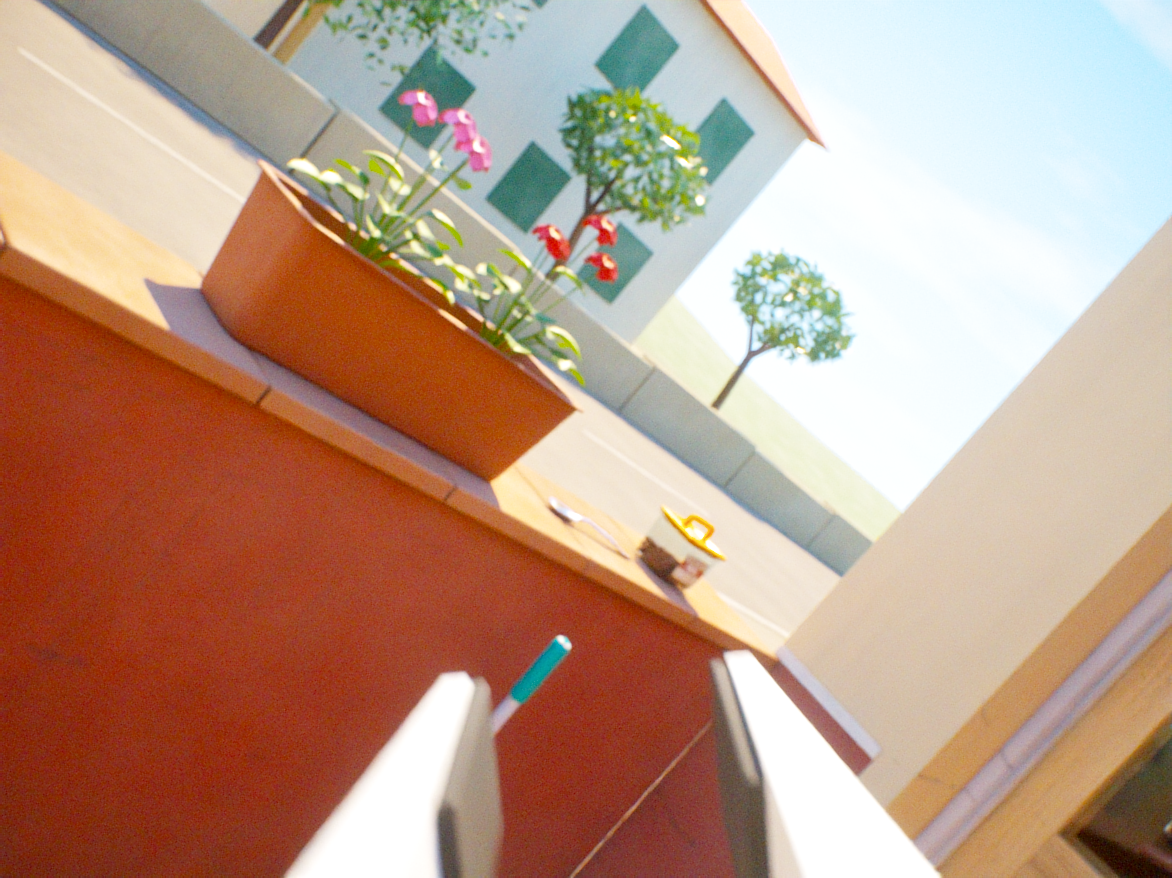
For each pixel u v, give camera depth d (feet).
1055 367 6.627
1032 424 6.577
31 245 3.434
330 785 5.488
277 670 4.891
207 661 4.661
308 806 5.488
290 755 5.226
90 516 4.016
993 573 6.382
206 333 3.981
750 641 6.711
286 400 4.094
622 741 6.624
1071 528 6.230
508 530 5.061
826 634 6.817
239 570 4.490
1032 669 6.235
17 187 3.821
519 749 6.135
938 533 6.654
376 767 5.593
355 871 0.294
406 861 0.298
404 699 5.424
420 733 0.388
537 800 6.499
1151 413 6.217
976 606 6.367
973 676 6.232
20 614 4.086
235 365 3.921
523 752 6.169
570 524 5.776
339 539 4.670
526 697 5.215
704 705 6.878
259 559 4.511
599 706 6.305
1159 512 6.002
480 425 4.955
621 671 6.230
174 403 3.945
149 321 3.667
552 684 5.969
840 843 0.288
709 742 6.979
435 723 0.396
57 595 4.123
